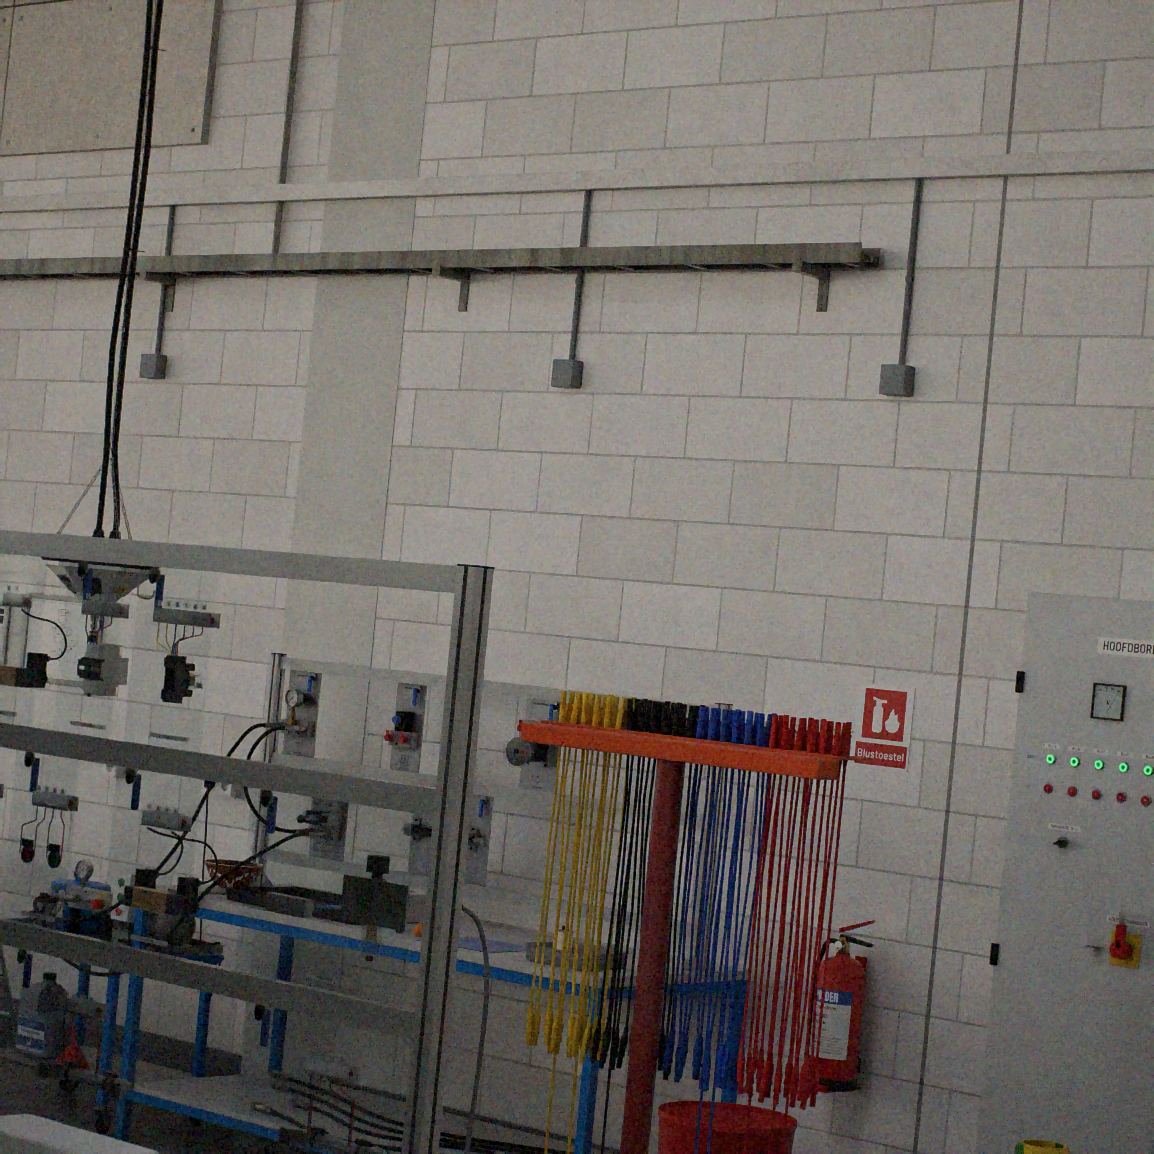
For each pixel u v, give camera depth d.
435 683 9.222
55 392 11.027
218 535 10.366
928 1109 8.237
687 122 9.092
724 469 8.893
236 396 10.359
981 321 8.322
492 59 9.663
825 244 8.542
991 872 8.161
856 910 8.451
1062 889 7.642
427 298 9.775
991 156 8.294
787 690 8.674
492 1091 9.318
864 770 8.470
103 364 10.855
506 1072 9.285
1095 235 8.096
